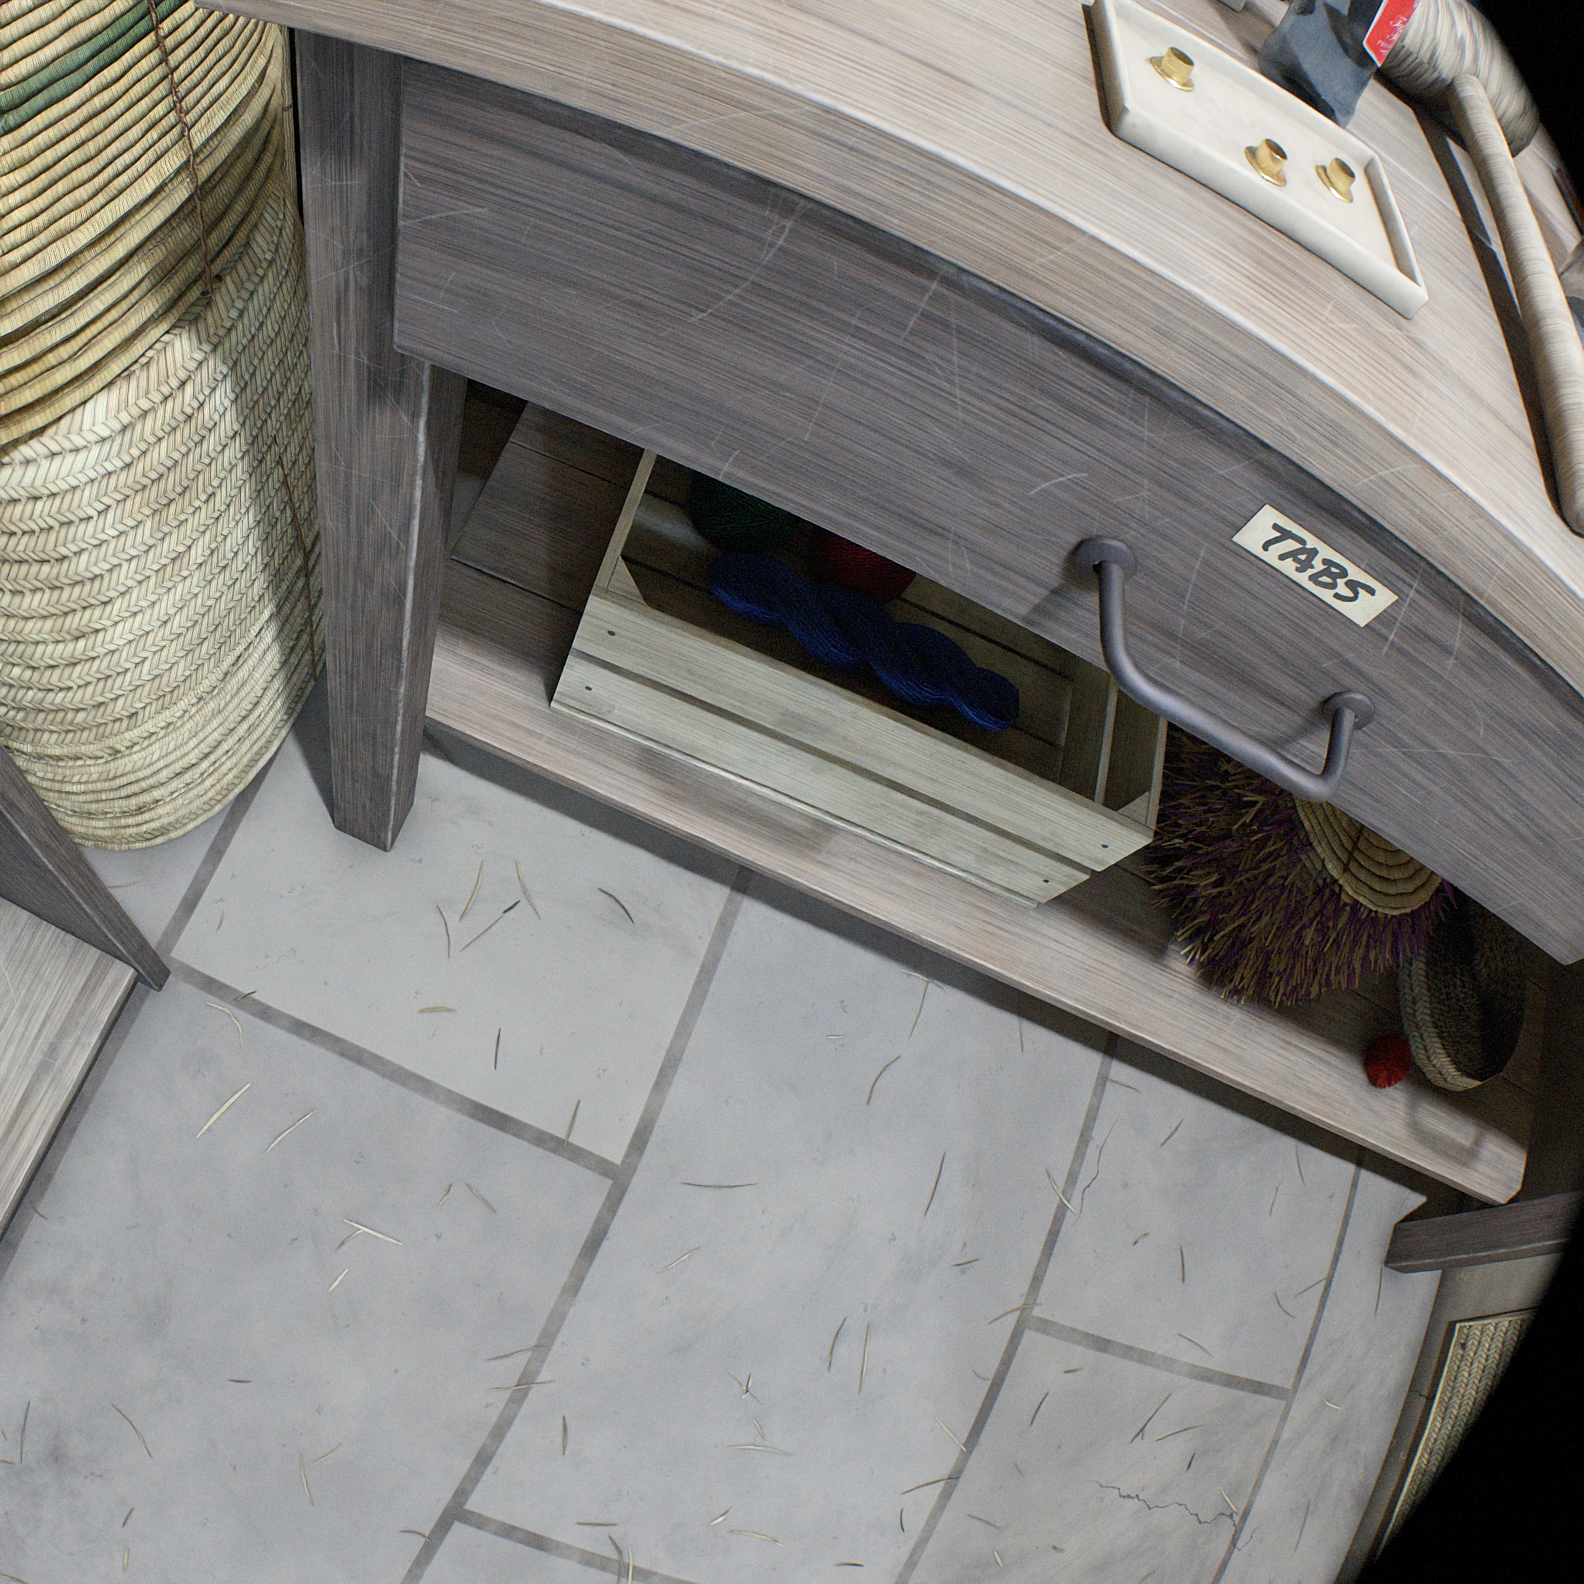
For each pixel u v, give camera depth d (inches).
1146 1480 28.97
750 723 29.51
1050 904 30.87
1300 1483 27.55
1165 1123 34.49
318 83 12.88
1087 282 9.26
